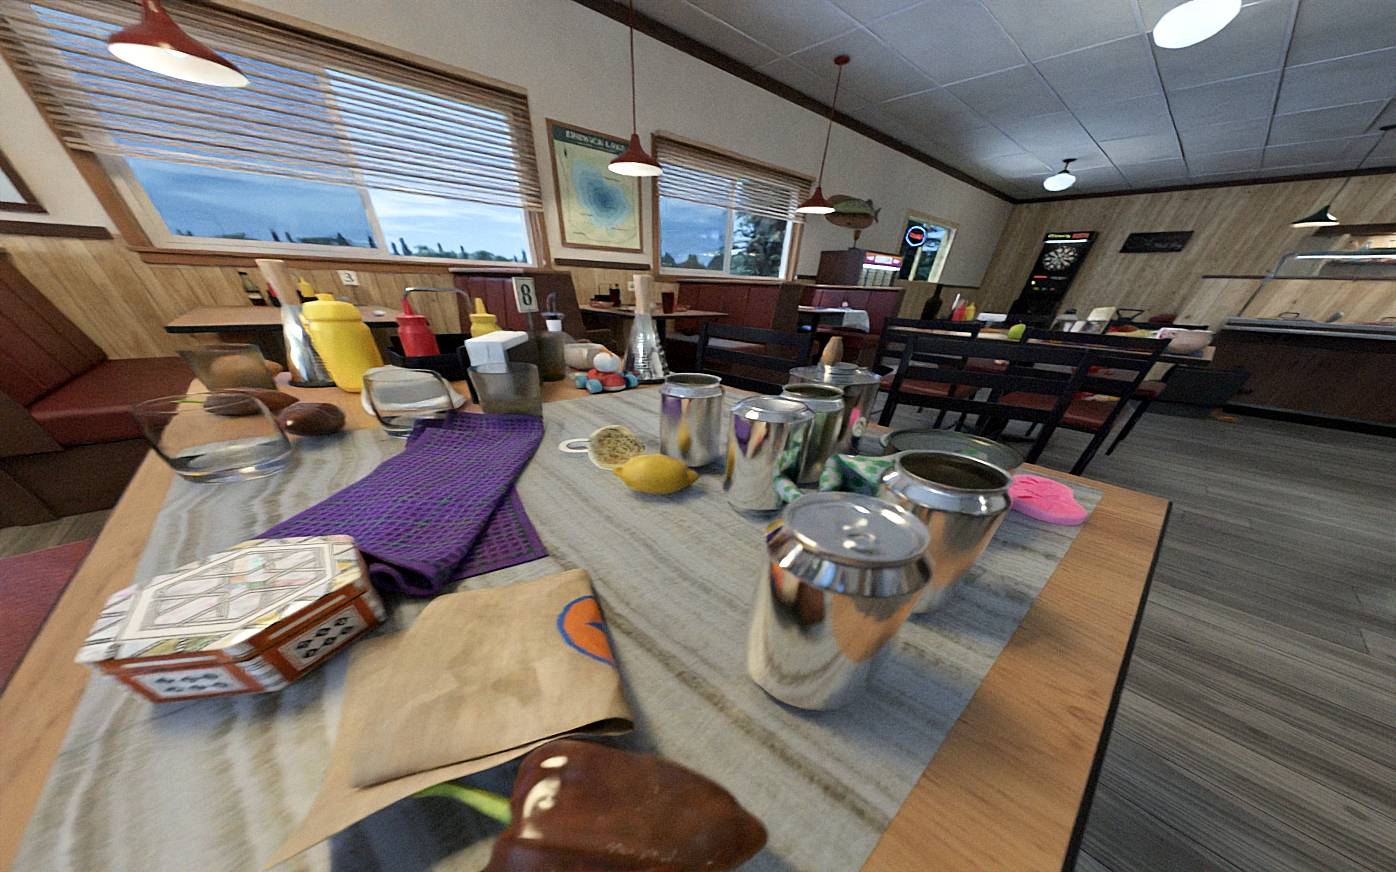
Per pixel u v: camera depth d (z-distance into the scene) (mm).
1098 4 2371
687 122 3117
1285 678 956
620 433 449
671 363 3591
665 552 310
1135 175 5592
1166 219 6169
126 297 1912
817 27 2678
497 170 2519
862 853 149
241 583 208
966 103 3667
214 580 209
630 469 370
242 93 1830
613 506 371
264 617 188
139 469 409
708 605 261
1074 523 366
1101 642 245
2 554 1197
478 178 2481
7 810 152
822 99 3696
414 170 2265
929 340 1067
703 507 375
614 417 612
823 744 184
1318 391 2872
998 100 3587
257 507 348
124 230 1817
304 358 691
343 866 141
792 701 191
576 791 128
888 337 1926
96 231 1775
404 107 2148
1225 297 3452
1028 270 7497
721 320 3465
